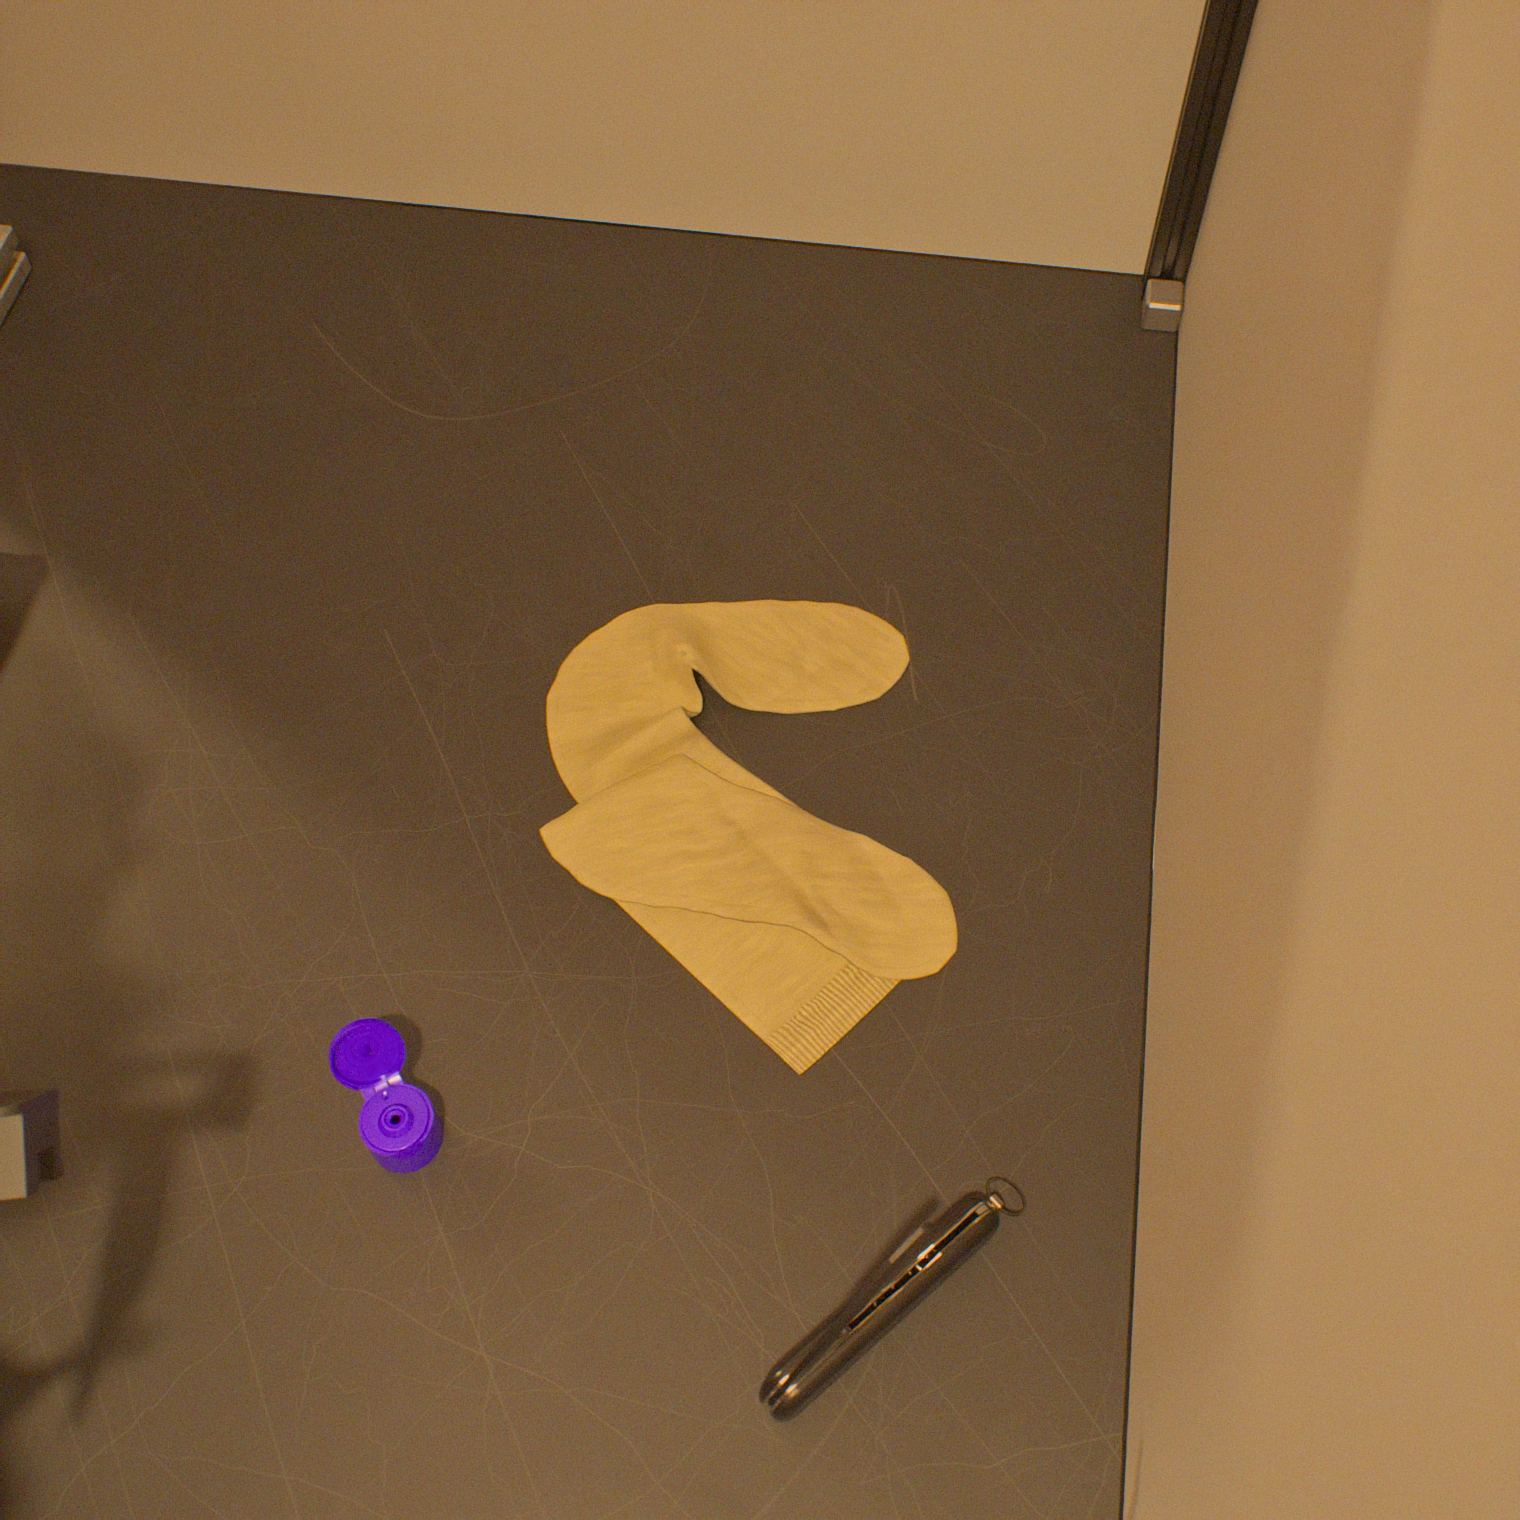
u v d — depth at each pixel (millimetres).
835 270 897
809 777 736
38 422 852
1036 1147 649
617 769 727
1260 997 468
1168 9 760
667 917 699
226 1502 589
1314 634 458
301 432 845
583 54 830
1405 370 397
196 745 751
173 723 757
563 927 701
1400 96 438
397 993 687
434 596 791
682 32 810
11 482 832
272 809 733
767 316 880
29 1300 626
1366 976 364
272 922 705
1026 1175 643
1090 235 873
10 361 875
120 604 792
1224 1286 466
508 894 709
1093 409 842
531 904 707
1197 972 572
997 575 790
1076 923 697
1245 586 575
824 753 742
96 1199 646
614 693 758
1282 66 639
